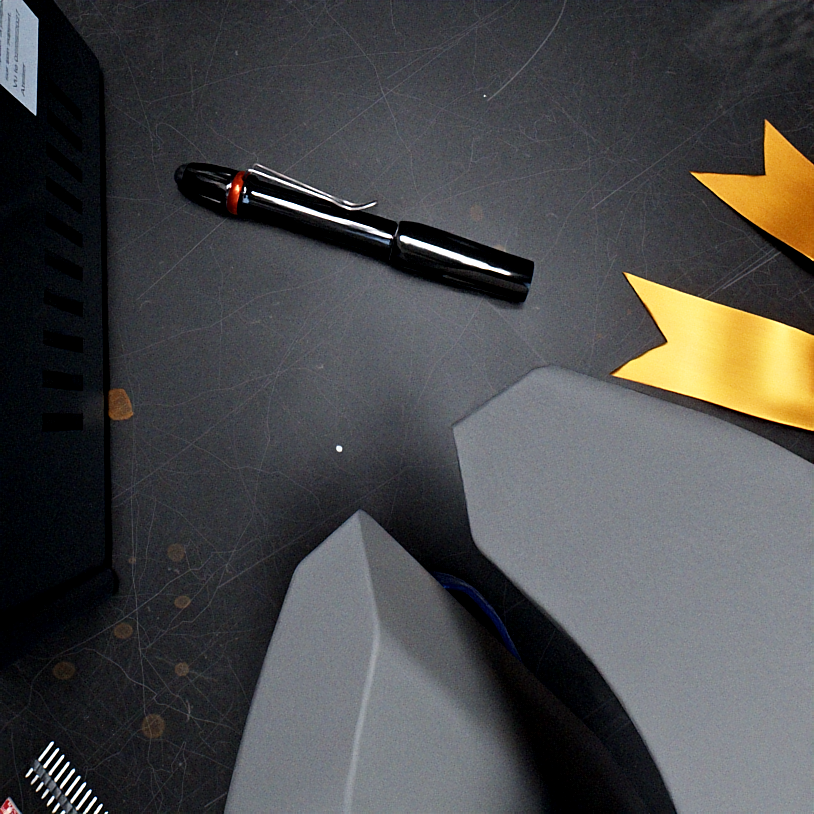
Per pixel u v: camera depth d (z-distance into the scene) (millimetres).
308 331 290
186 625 259
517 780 85
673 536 66
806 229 270
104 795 245
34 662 262
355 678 80
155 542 271
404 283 291
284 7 345
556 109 308
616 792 106
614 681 59
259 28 343
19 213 230
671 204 287
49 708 256
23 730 255
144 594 265
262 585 260
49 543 218
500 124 309
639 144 297
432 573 250
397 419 274
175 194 319
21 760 252
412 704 80
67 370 250
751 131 293
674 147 295
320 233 292
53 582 217
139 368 294
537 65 316
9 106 234
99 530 257
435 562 255
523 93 312
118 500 278
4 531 194
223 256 306
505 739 89
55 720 255
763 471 64
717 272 276
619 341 272
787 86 297
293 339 290
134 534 273
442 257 276
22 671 262
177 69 342
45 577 213
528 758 90
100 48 352
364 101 322
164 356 295
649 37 313
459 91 317
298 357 287
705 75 304
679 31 312
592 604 66
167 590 264
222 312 298
